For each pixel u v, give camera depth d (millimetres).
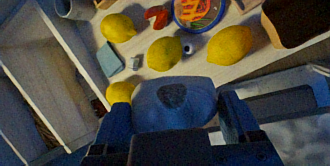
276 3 326
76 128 790
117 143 125
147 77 555
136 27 547
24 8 578
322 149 394
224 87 1246
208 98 147
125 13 555
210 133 485
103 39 599
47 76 788
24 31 679
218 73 474
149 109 147
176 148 76
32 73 744
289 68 1209
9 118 866
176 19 484
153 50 448
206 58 480
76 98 852
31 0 553
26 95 697
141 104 151
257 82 1155
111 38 514
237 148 97
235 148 97
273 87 1124
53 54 856
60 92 803
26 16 614
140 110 148
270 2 300
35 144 903
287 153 421
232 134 124
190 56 496
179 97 146
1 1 544
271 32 339
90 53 628
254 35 431
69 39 587
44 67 795
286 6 400
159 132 83
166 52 443
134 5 540
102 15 588
